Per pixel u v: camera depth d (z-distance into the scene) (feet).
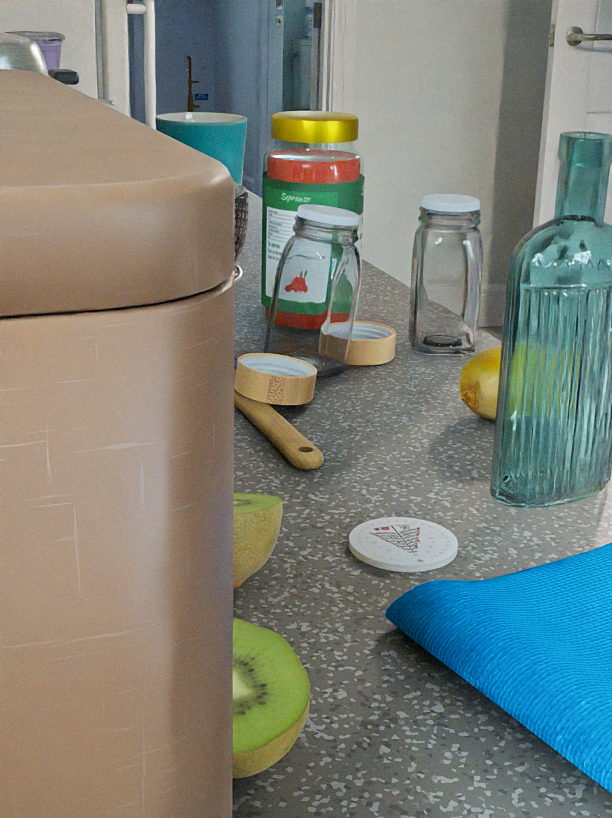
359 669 1.522
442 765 1.342
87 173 0.707
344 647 1.570
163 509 0.745
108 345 0.693
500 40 12.880
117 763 0.788
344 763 1.341
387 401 2.468
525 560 1.815
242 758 1.221
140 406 0.715
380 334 2.789
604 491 2.065
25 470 0.700
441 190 13.230
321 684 1.488
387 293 3.291
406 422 2.356
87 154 0.777
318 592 1.707
